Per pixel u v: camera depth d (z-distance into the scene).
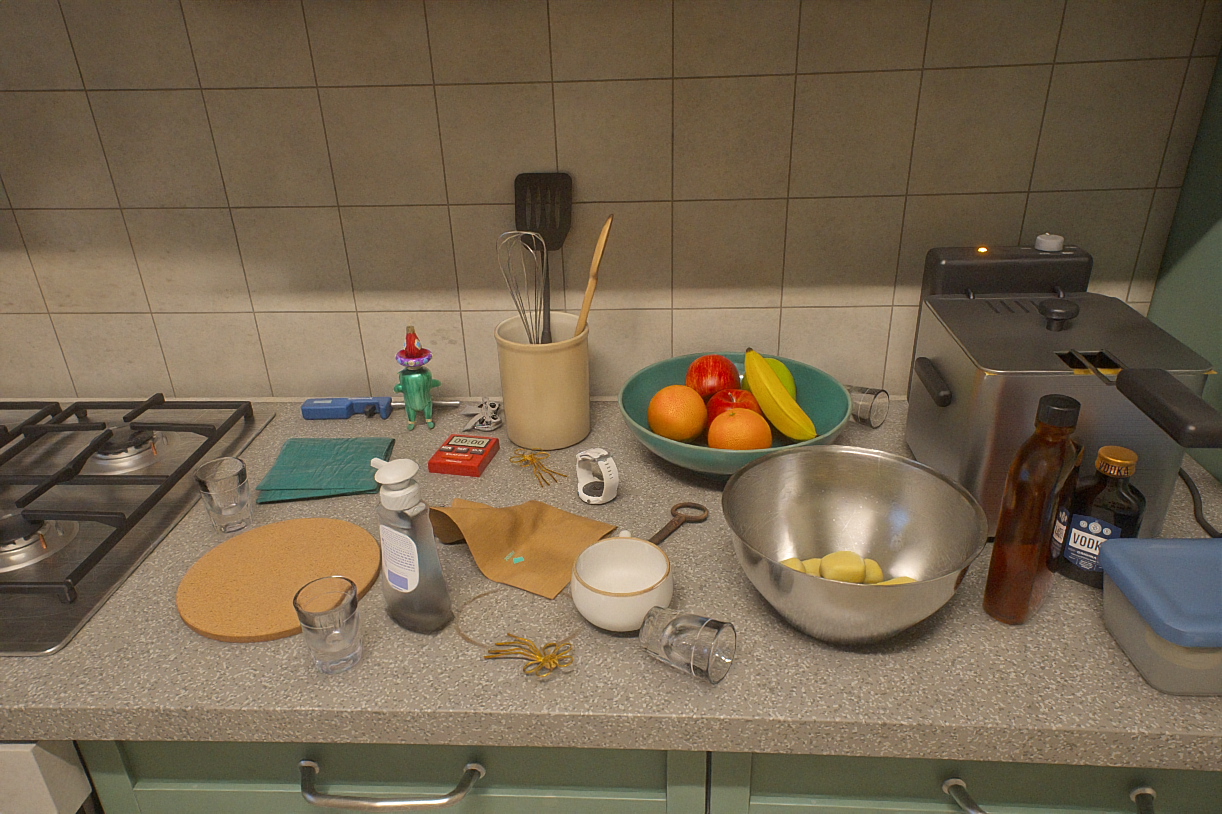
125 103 1.135
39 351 1.304
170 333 1.277
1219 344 1.027
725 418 1.021
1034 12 1.025
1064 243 1.140
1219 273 1.028
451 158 1.139
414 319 1.243
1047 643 0.793
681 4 1.042
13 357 1.311
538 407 1.113
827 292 1.188
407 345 1.151
